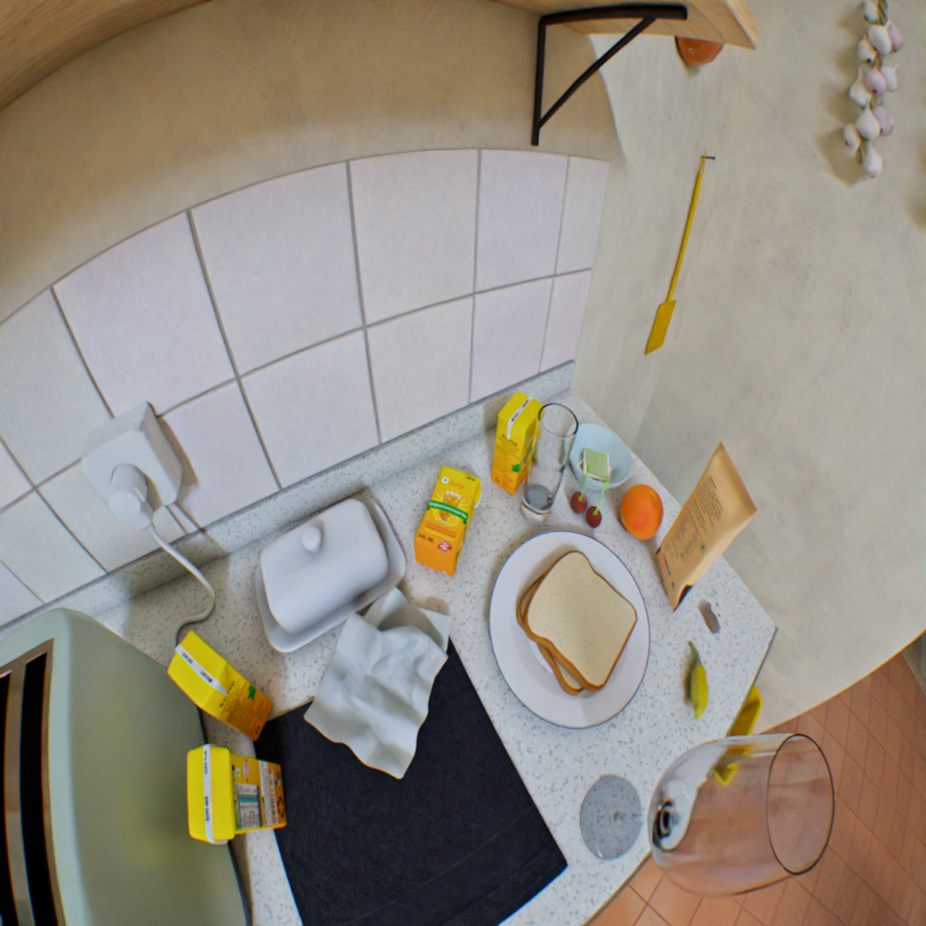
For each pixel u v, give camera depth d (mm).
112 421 235
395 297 350
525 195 355
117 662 175
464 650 335
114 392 230
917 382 224
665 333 753
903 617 255
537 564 382
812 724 693
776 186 422
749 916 362
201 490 337
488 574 391
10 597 213
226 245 235
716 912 428
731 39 136
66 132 115
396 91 243
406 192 293
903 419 265
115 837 90
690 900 490
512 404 420
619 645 292
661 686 287
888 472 309
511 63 267
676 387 848
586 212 413
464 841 215
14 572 209
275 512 409
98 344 203
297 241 268
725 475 262
